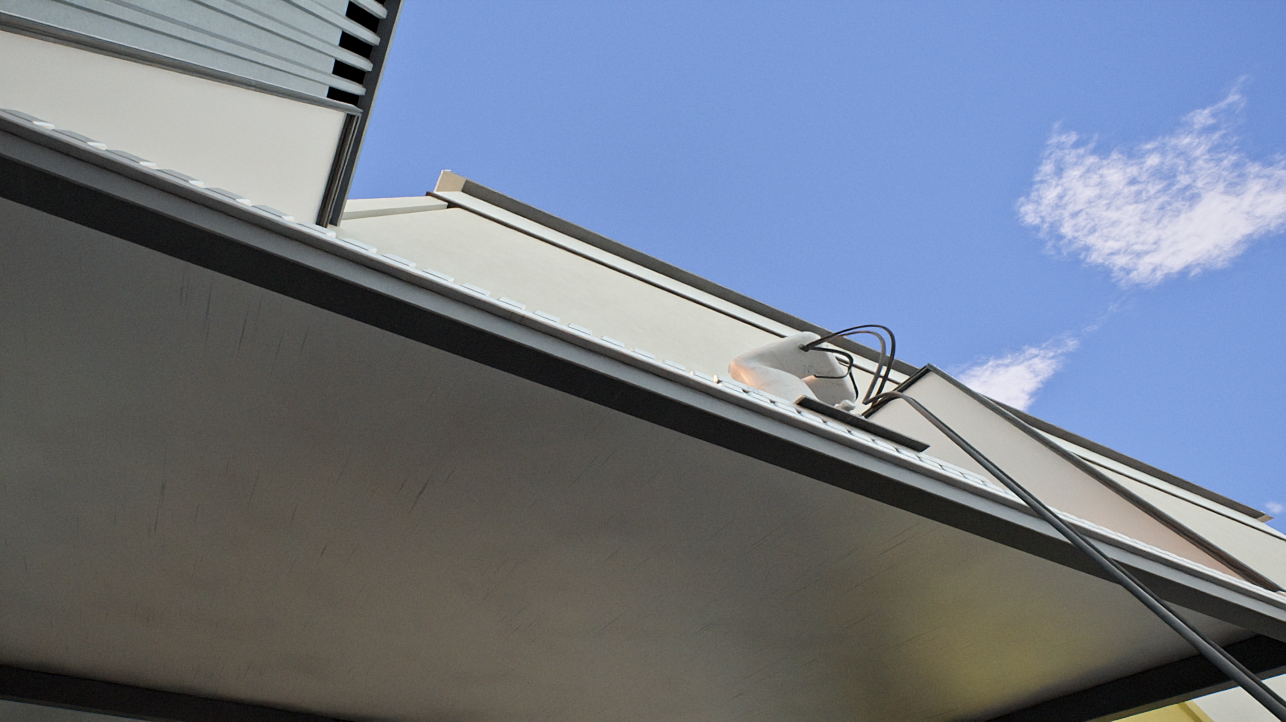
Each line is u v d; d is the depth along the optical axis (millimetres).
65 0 1420
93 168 262
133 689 710
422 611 565
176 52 1812
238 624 592
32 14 1395
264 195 910
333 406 374
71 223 289
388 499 441
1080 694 668
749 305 7511
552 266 4948
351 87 2746
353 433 391
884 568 496
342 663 655
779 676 658
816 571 502
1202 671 588
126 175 271
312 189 1028
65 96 536
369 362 348
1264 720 2447
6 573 529
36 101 516
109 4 1520
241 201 292
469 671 664
